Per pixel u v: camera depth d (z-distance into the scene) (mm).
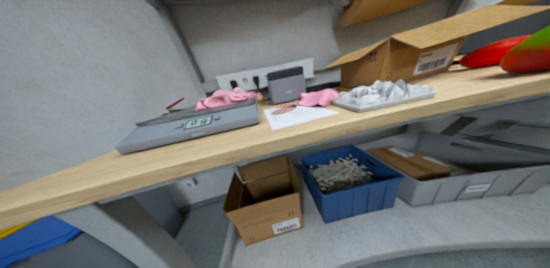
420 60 443
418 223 641
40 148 819
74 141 824
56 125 785
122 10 647
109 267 704
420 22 880
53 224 677
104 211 267
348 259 557
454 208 690
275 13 721
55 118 773
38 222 717
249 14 704
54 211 207
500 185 692
